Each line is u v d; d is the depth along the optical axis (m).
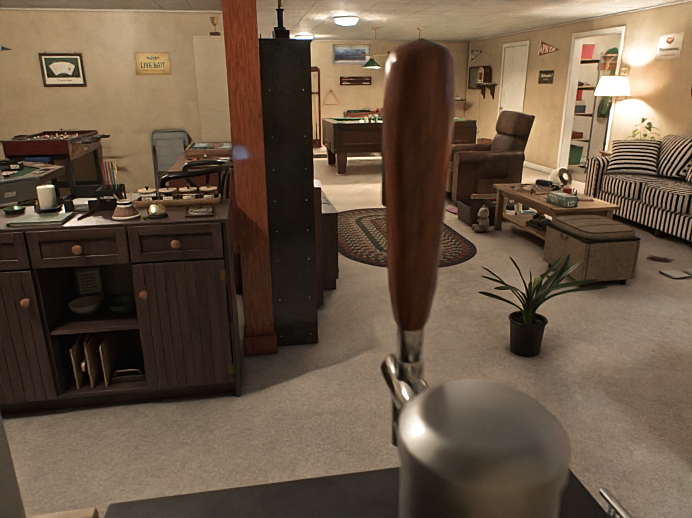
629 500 1.872
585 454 2.104
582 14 6.864
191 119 6.571
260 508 0.669
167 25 6.207
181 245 2.227
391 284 0.349
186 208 2.259
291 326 2.956
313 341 3.009
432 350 2.926
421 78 0.296
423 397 0.265
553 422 0.248
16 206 2.377
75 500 1.889
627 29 6.560
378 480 0.715
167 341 2.339
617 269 3.757
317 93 10.893
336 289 3.797
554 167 8.326
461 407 0.254
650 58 6.218
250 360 2.834
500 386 0.273
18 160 4.268
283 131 2.622
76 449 2.153
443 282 3.915
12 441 2.204
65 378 2.411
